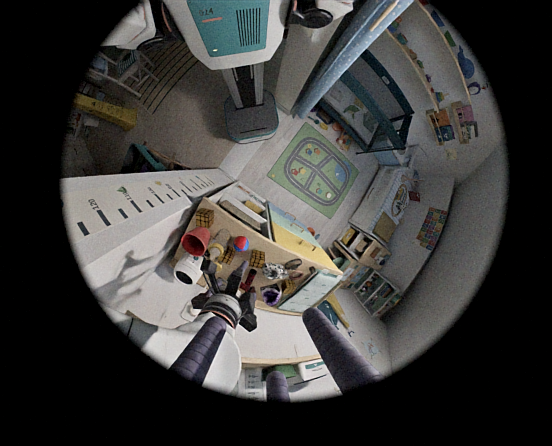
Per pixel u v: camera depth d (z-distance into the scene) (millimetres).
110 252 68
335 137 1455
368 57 734
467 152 494
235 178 1274
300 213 1444
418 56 401
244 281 481
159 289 231
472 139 384
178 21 96
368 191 1579
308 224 1477
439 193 969
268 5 127
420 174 1354
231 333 77
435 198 1004
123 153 889
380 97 1044
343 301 880
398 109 998
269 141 1312
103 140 725
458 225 533
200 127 1148
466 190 568
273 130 1055
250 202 946
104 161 768
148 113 950
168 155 1087
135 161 583
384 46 548
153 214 222
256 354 200
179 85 1015
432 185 1126
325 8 133
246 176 1296
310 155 1404
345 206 1564
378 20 149
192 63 1002
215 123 1181
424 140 969
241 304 140
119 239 98
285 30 429
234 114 976
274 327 380
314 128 1389
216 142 1203
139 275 168
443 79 360
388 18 134
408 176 1272
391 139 873
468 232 349
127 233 122
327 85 635
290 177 1380
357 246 1281
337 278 542
